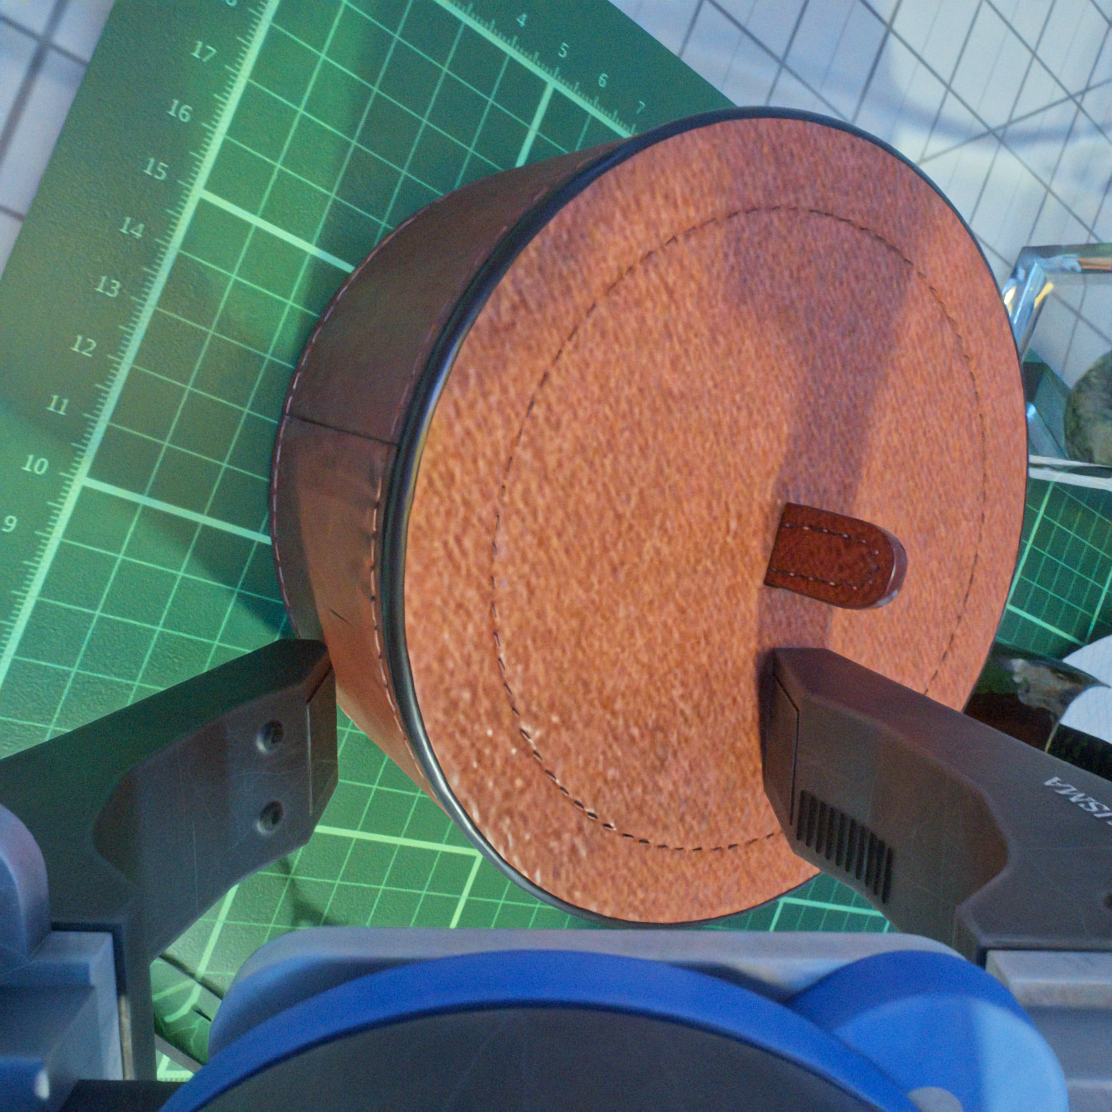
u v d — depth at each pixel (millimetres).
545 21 179
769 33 210
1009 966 77
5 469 146
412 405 121
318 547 144
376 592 125
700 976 53
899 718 126
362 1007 51
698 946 59
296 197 161
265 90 156
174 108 149
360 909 192
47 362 146
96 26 145
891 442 162
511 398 123
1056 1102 55
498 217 132
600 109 188
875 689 137
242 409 163
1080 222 279
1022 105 257
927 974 55
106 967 79
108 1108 71
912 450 165
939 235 159
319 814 148
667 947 59
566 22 181
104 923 80
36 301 144
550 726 135
